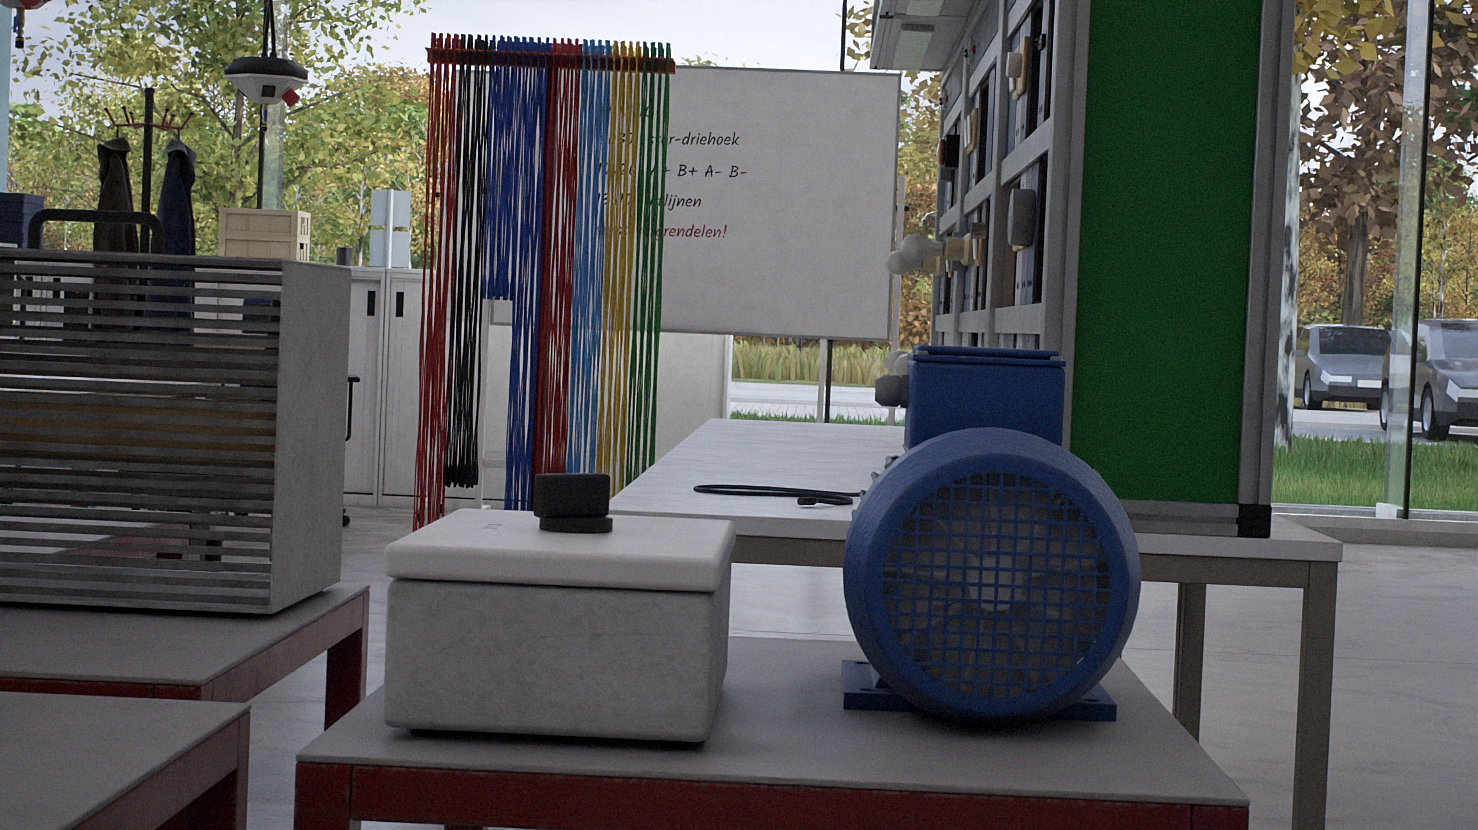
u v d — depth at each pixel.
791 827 1.293
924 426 1.582
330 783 1.300
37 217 1.957
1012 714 1.442
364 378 12.408
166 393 2.081
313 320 1.936
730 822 1.294
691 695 1.348
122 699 1.455
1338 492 17.904
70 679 1.546
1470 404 28.620
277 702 6.156
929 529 1.468
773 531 3.064
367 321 12.399
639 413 6.699
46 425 1.884
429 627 1.351
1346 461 21.482
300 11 28.031
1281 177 3.031
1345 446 24.668
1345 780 5.679
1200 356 3.057
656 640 1.348
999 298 4.054
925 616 1.441
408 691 1.353
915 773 1.320
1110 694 1.646
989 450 1.444
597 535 1.455
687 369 12.355
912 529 1.470
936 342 6.135
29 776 1.210
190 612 1.877
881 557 1.441
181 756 1.305
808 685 1.629
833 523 3.061
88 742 1.309
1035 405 1.579
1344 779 5.692
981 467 1.438
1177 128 3.049
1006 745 1.423
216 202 27.914
